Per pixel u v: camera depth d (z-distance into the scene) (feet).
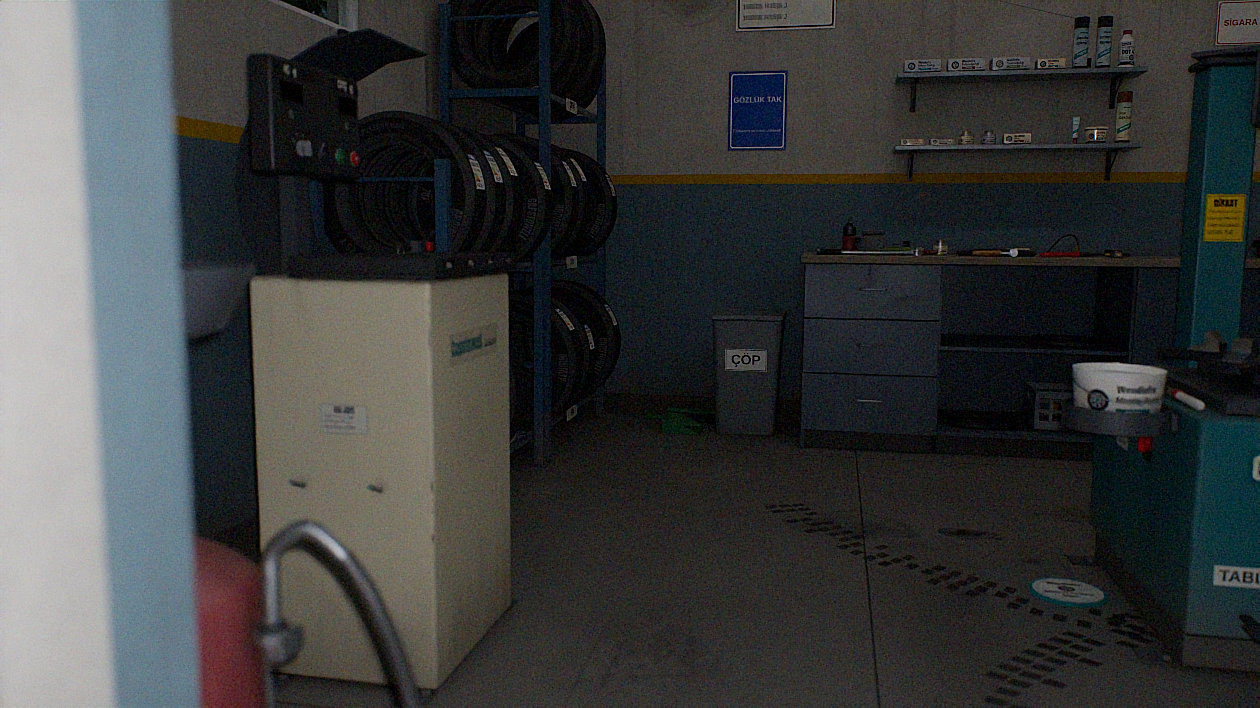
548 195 12.701
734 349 15.611
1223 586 7.066
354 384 6.714
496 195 10.740
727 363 15.670
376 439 6.728
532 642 7.773
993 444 14.396
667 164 16.750
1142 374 7.608
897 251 14.344
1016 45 15.404
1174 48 14.952
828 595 8.822
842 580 9.205
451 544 7.034
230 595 3.790
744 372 15.638
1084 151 15.311
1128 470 8.613
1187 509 7.175
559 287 16.191
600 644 7.744
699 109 16.531
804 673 7.259
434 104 13.867
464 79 13.688
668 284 16.986
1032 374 15.890
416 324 6.569
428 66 13.625
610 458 14.078
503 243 11.491
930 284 14.130
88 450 2.330
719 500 11.916
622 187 16.956
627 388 17.353
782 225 16.470
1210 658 7.327
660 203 16.852
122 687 2.468
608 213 16.012
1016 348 14.107
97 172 2.331
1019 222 15.695
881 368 14.409
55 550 2.239
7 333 2.091
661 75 16.597
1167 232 15.267
